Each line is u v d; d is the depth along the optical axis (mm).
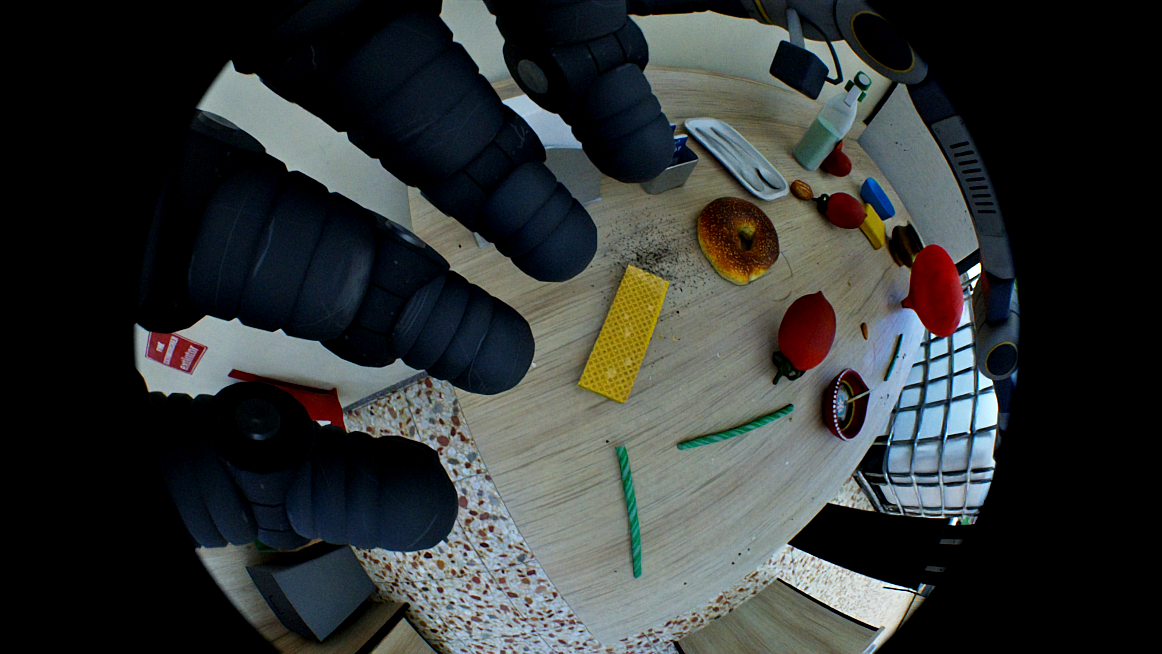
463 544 907
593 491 196
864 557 221
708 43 218
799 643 295
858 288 266
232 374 316
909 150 273
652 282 231
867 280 273
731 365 228
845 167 282
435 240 250
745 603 794
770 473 201
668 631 773
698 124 317
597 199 264
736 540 182
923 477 419
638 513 192
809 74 55
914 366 799
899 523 186
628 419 213
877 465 787
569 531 186
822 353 177
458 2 107
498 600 826
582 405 215
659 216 267
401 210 341
